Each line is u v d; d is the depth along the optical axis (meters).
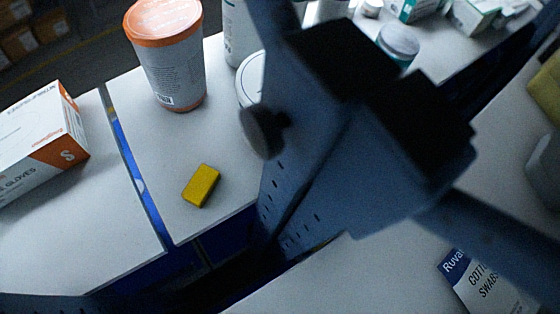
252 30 0.461
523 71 0.597
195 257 0.925
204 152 0.467
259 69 0.376
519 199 0.416
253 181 0.453
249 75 0.370
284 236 0.439
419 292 0.336
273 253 0.625
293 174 0.223
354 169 0.167
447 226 0.135
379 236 0.370
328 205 0.235
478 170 0.434
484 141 0.465
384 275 0.345
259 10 0.177
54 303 0.246
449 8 0.721
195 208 0.424
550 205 0.402
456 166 0.134
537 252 0.093
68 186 0.413
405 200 0.136
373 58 0.149
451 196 0.139
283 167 0.236
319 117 0.149
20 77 2.264
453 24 0.735
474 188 0.417
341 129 0.158
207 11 2.832
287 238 0.428
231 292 1.682
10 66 2.322
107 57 2.445
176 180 0.441
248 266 1.768
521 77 0.582
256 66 0.378
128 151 1.073
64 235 0.377
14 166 0.337
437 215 0.140
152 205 0.989
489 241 0.113
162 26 0.339
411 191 0.129
